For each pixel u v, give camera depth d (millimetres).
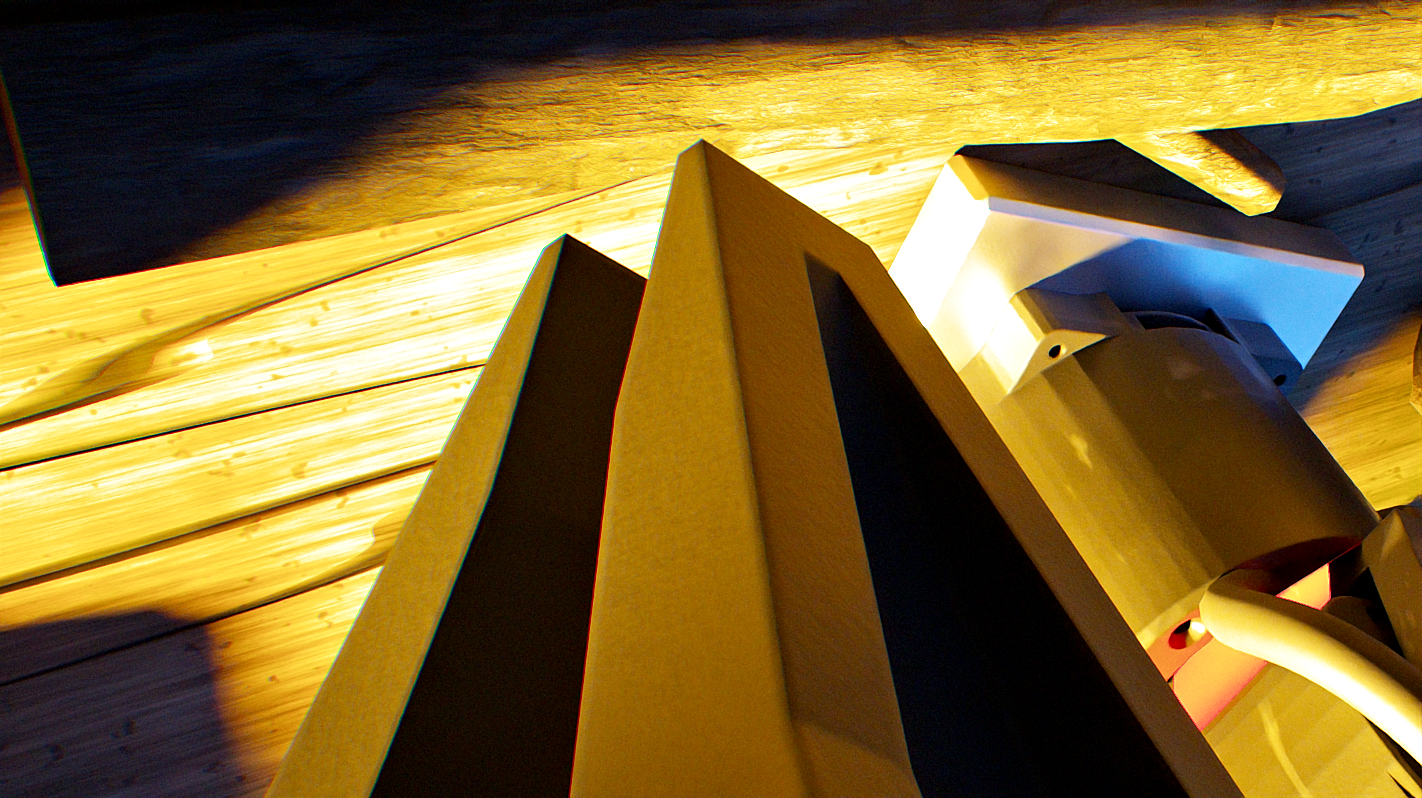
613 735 69
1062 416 312
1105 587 297
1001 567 88
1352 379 397
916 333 96
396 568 88
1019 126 282
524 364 91
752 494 72
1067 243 316
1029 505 91
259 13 230
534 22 243
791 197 96
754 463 74
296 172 232
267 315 275
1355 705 241
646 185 289
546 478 89
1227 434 309
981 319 319
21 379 264
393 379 291
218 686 314
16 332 260
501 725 83
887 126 271
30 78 219
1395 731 237
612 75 247
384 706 81
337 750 82
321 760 82
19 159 236
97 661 300
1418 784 239
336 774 81
